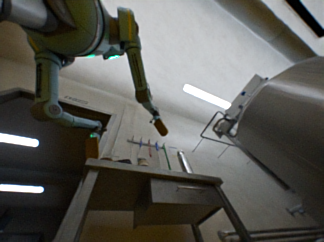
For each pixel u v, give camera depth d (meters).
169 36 2.205
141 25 2.062
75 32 0.422
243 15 1.865
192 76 2.668
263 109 0.791
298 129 0.614
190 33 2.226
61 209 4.831
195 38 2.281
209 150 2.110
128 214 0.798
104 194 0.625
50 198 4.333
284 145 0.672
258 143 0.840
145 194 0.588
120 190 0.626
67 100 1.687
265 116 0.773
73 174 3.826
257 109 0.828
